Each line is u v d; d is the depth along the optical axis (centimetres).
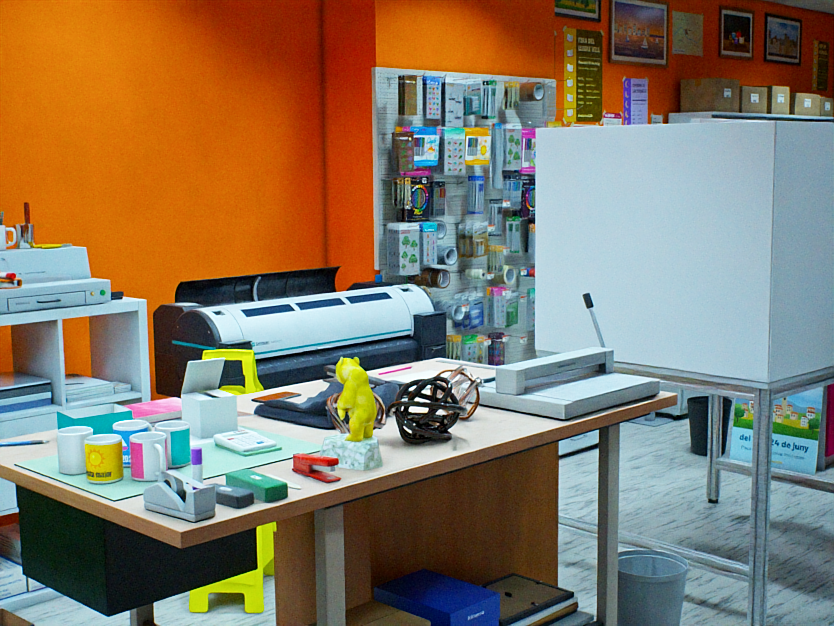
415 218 585.8
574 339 455.2
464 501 364.6
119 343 478.9
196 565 293.3
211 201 562.2
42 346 452.0
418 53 598.1
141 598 282.3
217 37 556.5
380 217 584.5
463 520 365.1
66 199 507.1
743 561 483.8
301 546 358.4
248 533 304.5
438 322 555.4
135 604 281.2
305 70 597.0
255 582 434.0
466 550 367.3
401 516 344.7
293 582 363.1
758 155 389.7
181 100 545.1
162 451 259.1
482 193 613.1
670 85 841.0
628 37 796.9
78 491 257.0
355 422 273.5
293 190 598.1
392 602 326.4
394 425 318.2
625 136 428.3
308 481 263.5
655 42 821.0
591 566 480.1
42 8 491.4
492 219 625.3
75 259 460.3
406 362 548.2
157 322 504.7
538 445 318.5
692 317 414.9
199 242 559.2
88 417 300.2
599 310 444.9
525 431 309.7
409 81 569.8
